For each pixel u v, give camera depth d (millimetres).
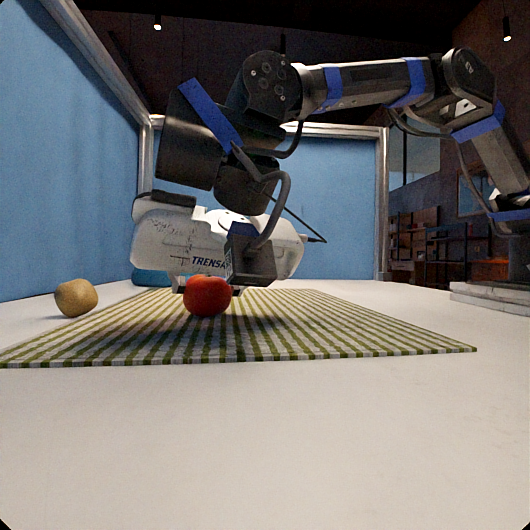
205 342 265
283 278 386
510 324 375
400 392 178
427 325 365
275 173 237
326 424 143
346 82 304
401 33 4773
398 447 125
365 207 1174
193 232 299
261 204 288
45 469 107
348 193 1172
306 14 4422
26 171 541
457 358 242
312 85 285
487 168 454
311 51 5513
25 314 386
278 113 263
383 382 193
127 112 978
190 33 4699
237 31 4647
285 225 357
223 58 5759
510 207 487
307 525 87
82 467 109
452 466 113
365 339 283
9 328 311
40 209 583
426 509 93
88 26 636
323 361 232
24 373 195
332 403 164
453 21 4669
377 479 106
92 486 100
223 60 5819
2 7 436
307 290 715
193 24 4510
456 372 211
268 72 259
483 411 155
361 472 110
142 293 600
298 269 1159
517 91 3698
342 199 1172
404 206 6314
